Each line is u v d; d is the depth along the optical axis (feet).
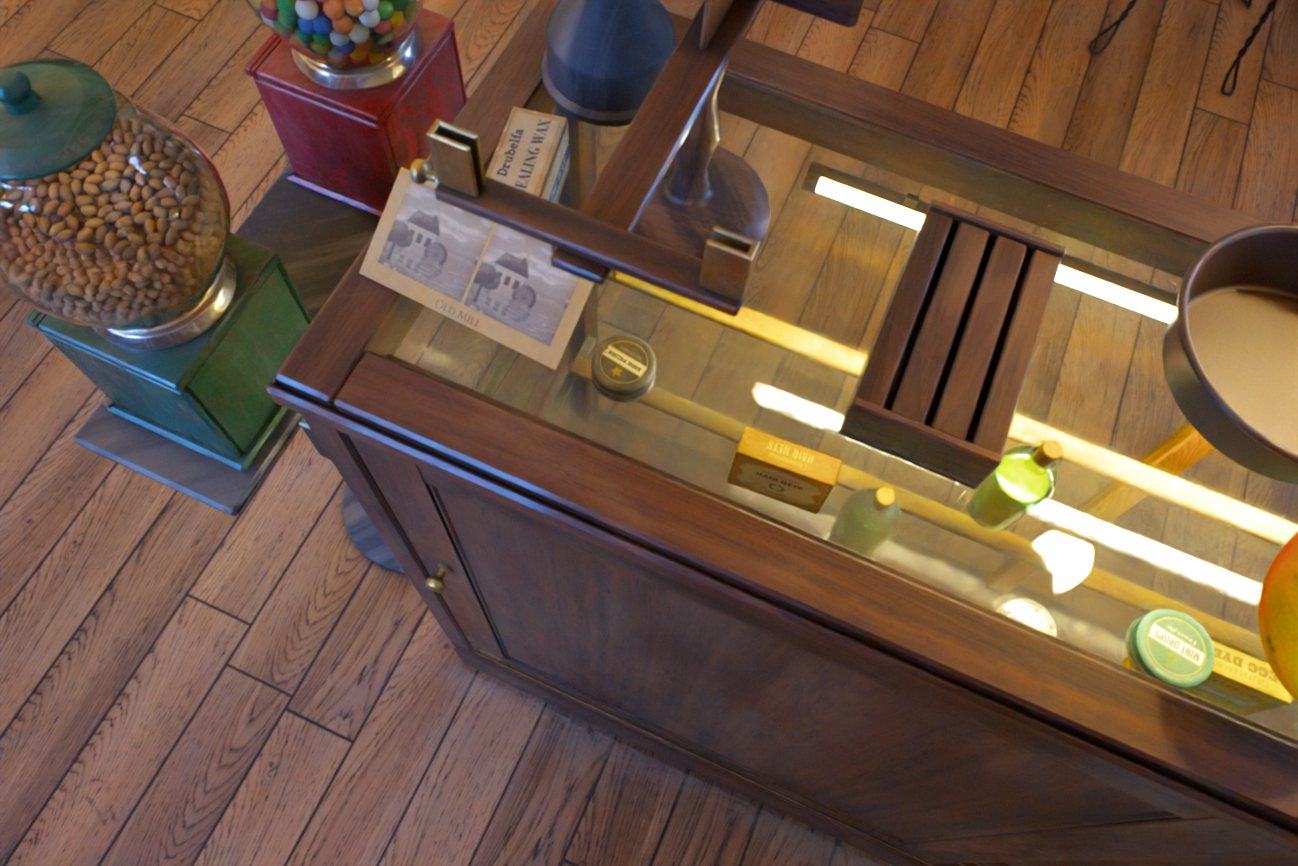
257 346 3.010
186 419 2.988
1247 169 7.328
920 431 2.137
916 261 2.352
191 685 5.367
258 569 5.667
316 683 5.400
